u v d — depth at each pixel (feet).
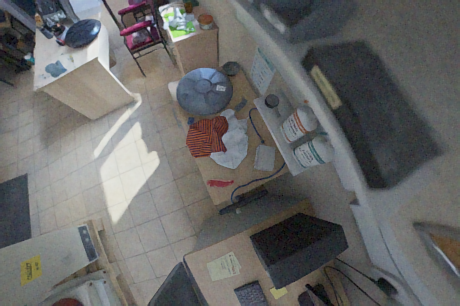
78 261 2.894
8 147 4.906
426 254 0.854
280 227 2.058
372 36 0.729
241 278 2.073
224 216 3.970
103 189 4.669
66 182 4.655
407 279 0.943
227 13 2.354
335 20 0.728
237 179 2.431
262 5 0.774
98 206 4.525
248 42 2.240
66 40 2.931
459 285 0.783
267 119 1.895
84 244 3.322
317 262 1.275
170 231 4.445
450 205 0.679
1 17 4.656
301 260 1.284
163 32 6.384
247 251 2.177
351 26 0.812
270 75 2.105
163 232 4.430
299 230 1.715
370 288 1.468
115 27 5.204
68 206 4.451
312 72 0.747
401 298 0.989
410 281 0.938
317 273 2.077
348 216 1.611
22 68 5.965
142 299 3.841
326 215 2.089
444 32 0.525
